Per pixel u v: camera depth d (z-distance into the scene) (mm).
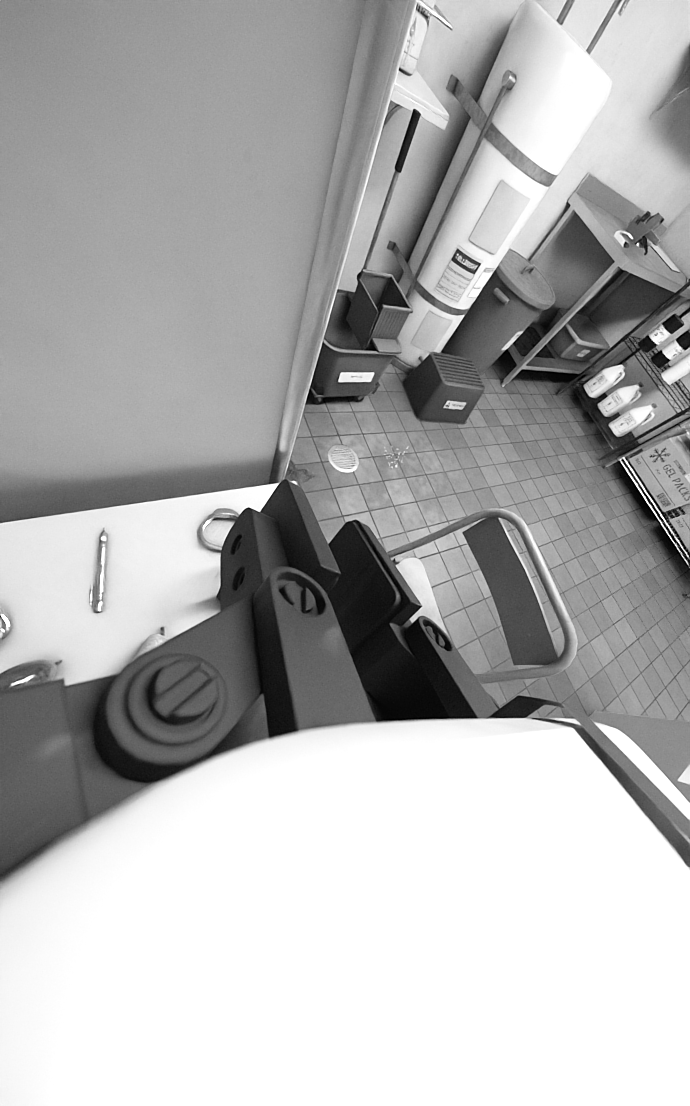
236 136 195
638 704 1725
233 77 175
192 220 224
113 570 399
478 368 2232
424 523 1616
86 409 328
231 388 370
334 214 246
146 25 153
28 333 250
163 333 286
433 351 1940
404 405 1909
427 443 1860
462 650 1420
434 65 1185
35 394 296
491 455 2062
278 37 169
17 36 145
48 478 396
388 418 1809
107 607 382
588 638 1768
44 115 166
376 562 82
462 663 70
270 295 289
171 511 452
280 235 250
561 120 1113
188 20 156
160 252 233
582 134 1186
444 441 1928
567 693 1561
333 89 192
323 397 1619
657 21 1290
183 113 181
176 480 494
